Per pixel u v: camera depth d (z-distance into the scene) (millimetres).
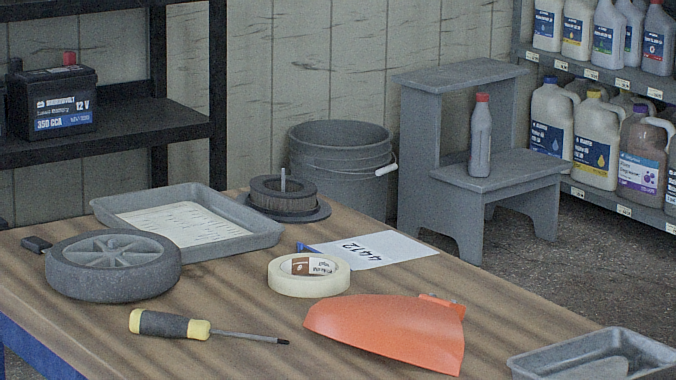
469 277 2344
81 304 2219
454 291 2291
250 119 4881
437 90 4821
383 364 2050
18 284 2285
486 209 5263
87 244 2316
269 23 4832
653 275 4824
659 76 5002
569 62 5157
